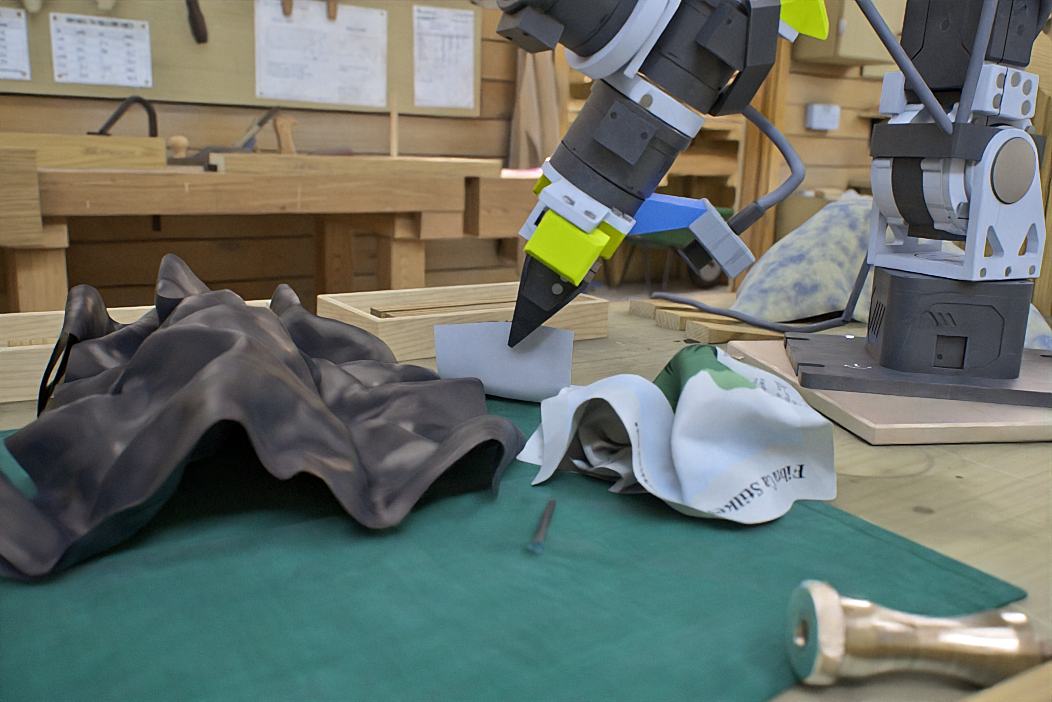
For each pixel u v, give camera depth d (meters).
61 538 0.301
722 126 6.096
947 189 0.498
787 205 3.368
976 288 0.514
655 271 6.564
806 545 0.335
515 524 0.345
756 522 0.342
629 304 0.804
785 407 0.353
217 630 0.264
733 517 0.345
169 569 0.300
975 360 0.523
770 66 0.409
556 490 0.381
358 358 0.507
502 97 2.687
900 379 0.513
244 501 0.358
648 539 0.336
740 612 0.285
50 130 2.073
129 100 1.769
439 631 0.267
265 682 0.240
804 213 3.302
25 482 0.370
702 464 0.358
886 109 0.541
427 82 2.526
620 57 0.394
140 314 0.603
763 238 3.389
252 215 2.360
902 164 0.520
